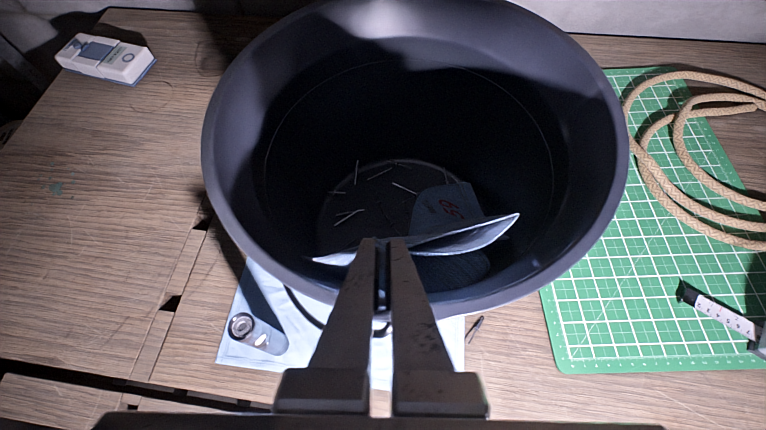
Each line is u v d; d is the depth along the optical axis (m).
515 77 0.348
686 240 0.455
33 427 0.833
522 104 0.355
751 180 0.494
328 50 0.361
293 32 0.335
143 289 0.459
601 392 0.386
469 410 0.081
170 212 0.509
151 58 0.643
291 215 0.391
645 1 0.590
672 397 0.381
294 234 0.379
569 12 0.622
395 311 0.116
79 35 0.650
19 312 0.452
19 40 0.868
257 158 0.320
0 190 0.539
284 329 0.427
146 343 0.429
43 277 0.472
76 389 0.409
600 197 0.239
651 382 0.388
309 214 0.459
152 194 0.524
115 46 0.636
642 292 0.428
